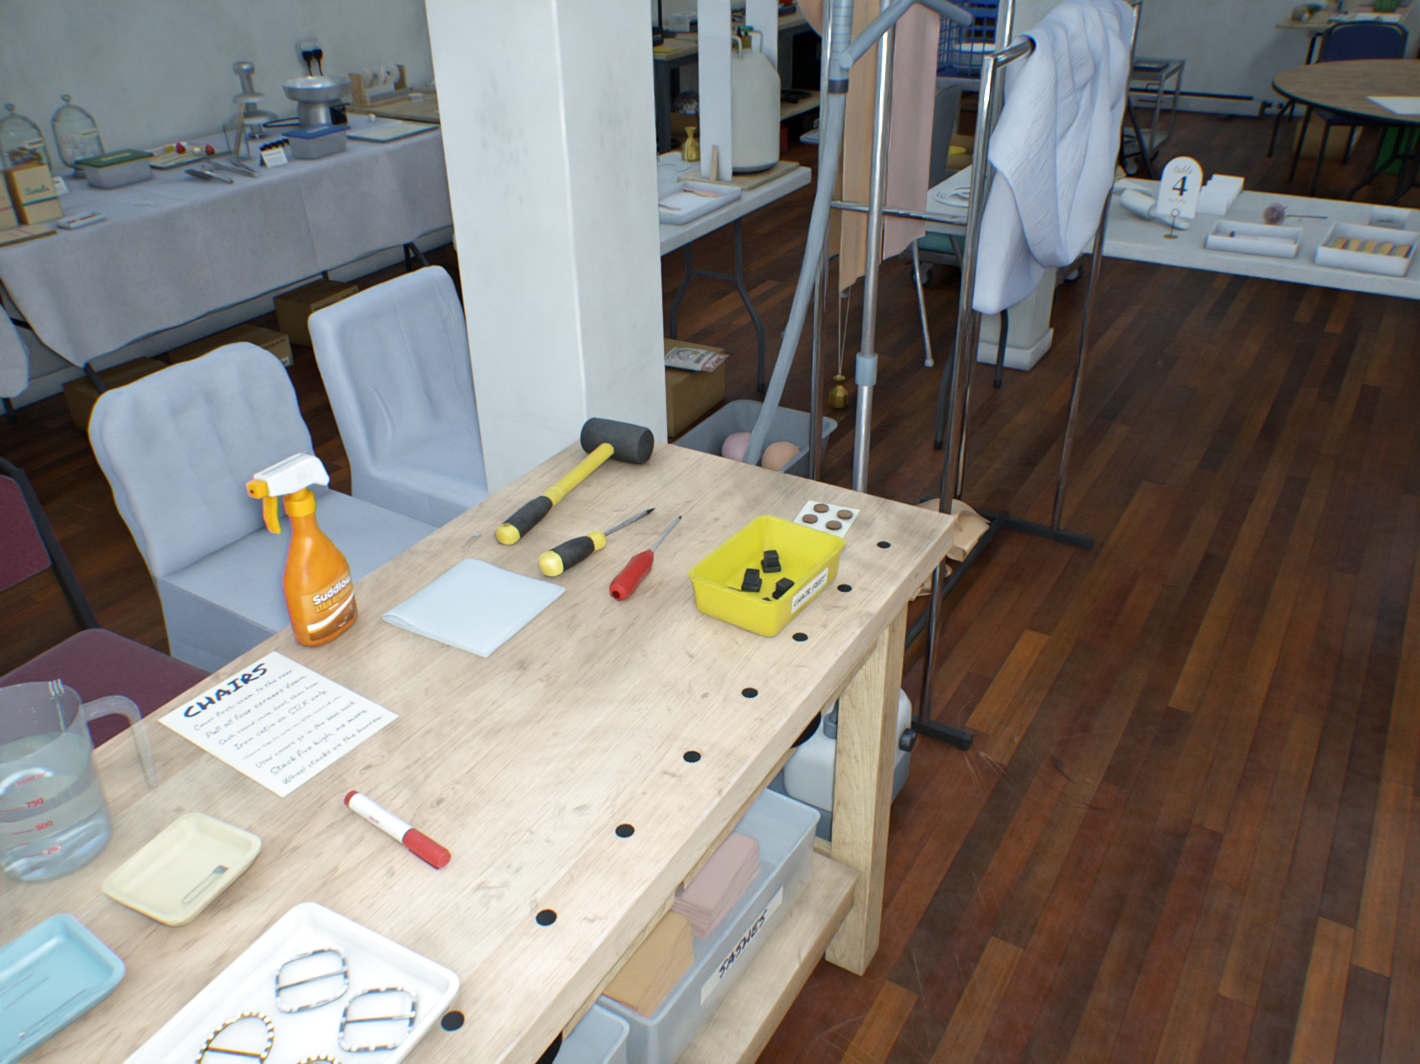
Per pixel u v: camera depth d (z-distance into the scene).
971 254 1.984
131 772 1.182
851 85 2.018
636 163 1.847
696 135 6.575
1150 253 3.036
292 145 4.074
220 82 4.472
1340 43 6.051
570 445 1.810
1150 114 8.072
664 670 1.312
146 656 2.050
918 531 1.565
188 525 2.290
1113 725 2.534
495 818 1.116
